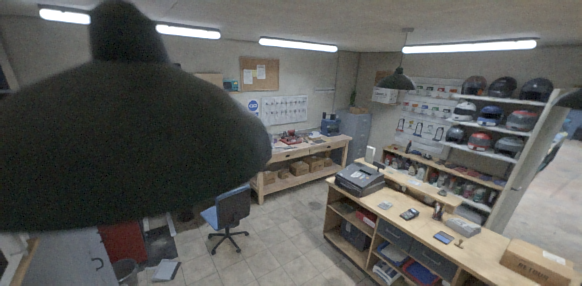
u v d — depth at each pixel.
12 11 1.877
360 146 4.769
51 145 0.171
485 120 2.899
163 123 0.203
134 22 0.235
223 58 3.185
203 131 0.221
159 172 0.182
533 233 3.365
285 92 3.966
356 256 2.677
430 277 2.084
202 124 0.225
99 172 0.169
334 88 4.596
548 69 2.647
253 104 3.694
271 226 3.266
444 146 3.683
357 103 4.975
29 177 0.160
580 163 6.120
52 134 0.175
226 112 0.259
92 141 0.177
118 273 2.327
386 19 1.468
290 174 4.296
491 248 1.766
